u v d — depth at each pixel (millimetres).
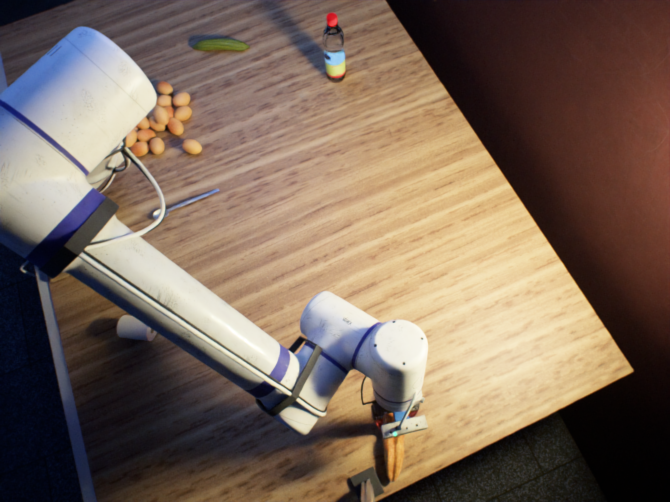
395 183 1314
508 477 1713
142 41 1554
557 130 1146
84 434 1107
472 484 1710
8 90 550
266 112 1424
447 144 1353
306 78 1465
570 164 1149
